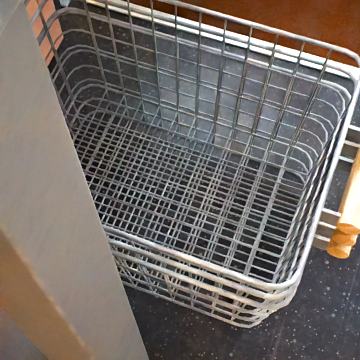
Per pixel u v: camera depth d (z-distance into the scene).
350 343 0.886
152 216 0.897
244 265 0.937
